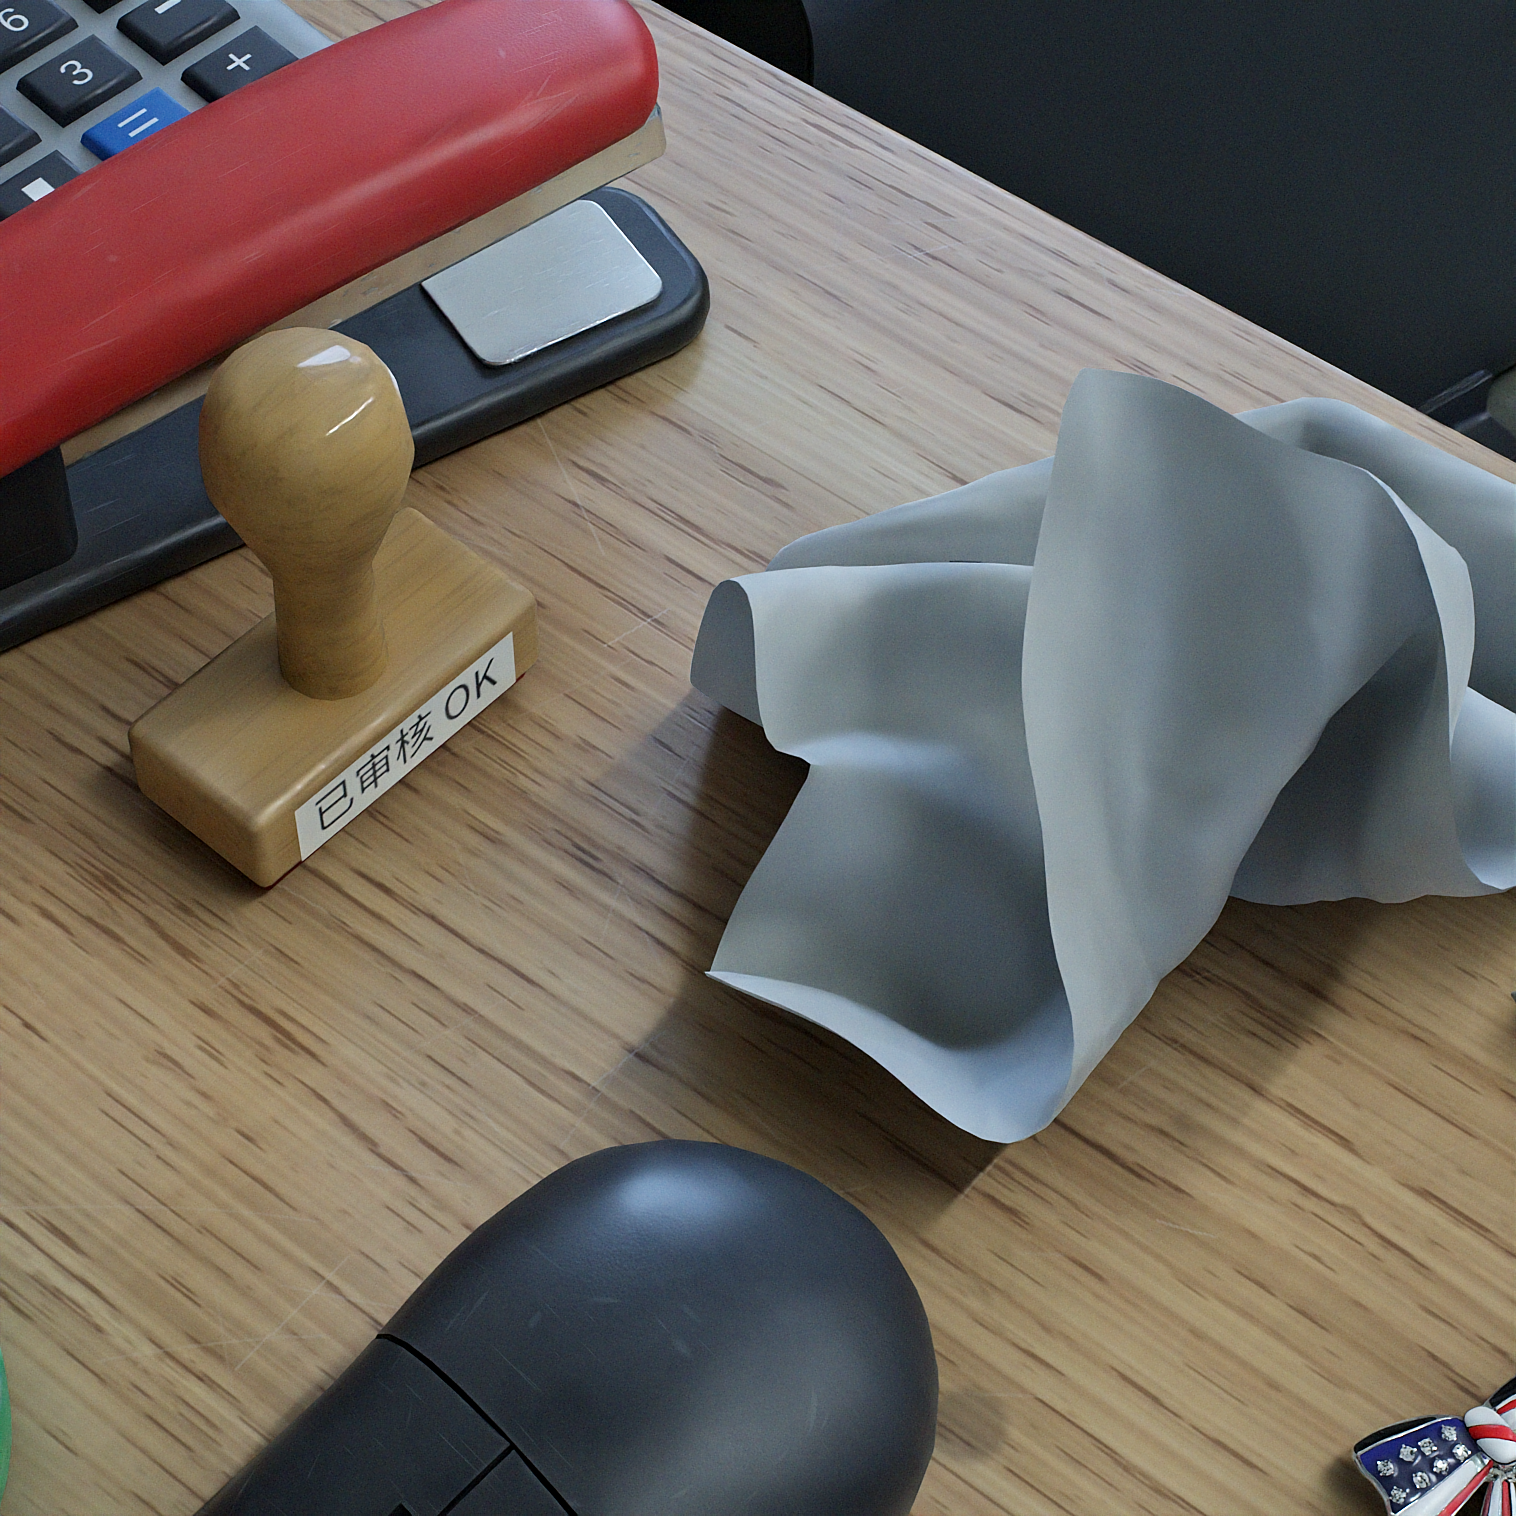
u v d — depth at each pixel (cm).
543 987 51.2
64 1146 49.5
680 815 53.1
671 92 63.0
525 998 51.0
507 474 57.4
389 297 55.8
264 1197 49.0
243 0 62.3
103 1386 47.2
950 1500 46.2
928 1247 48.5
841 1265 44.9
